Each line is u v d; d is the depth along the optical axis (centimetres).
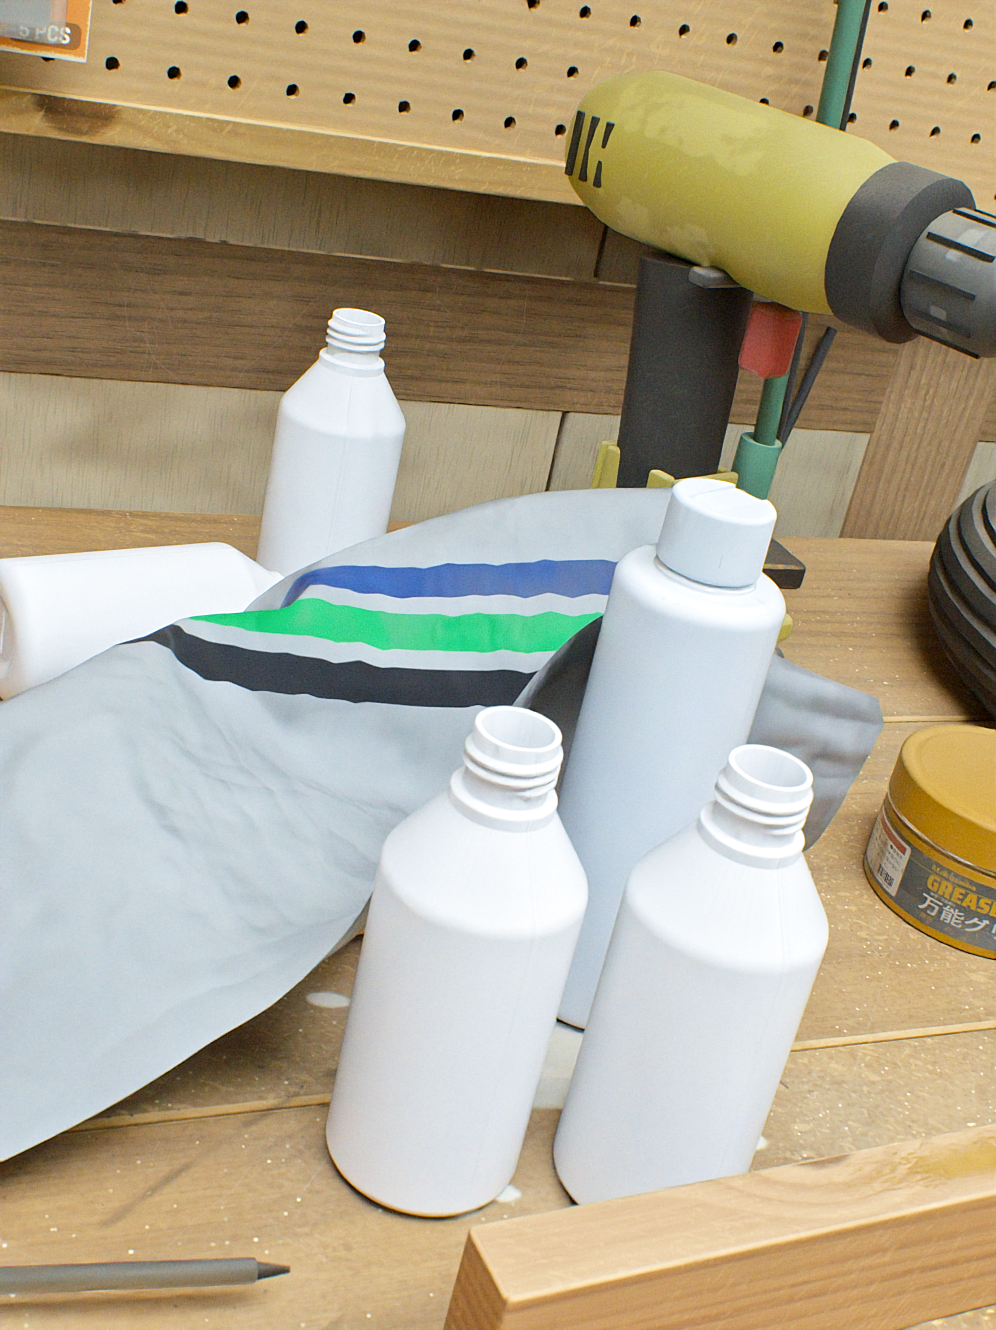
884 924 61.7
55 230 73.3
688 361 64.1
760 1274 40.2
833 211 57.2
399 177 73.6
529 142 75.7
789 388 86.1
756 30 77.1
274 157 71.2
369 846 53.0
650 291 64.1
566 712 53.9
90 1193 42.7
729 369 64.9
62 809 47.0
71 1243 41.2
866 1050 54.7
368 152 72.6
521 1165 46.8
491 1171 44.0
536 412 86.5
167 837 47.6
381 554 60.6
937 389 95.3
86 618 60.8
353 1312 41.1
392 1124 42.8
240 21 72.0
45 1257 40.7
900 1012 57.0
